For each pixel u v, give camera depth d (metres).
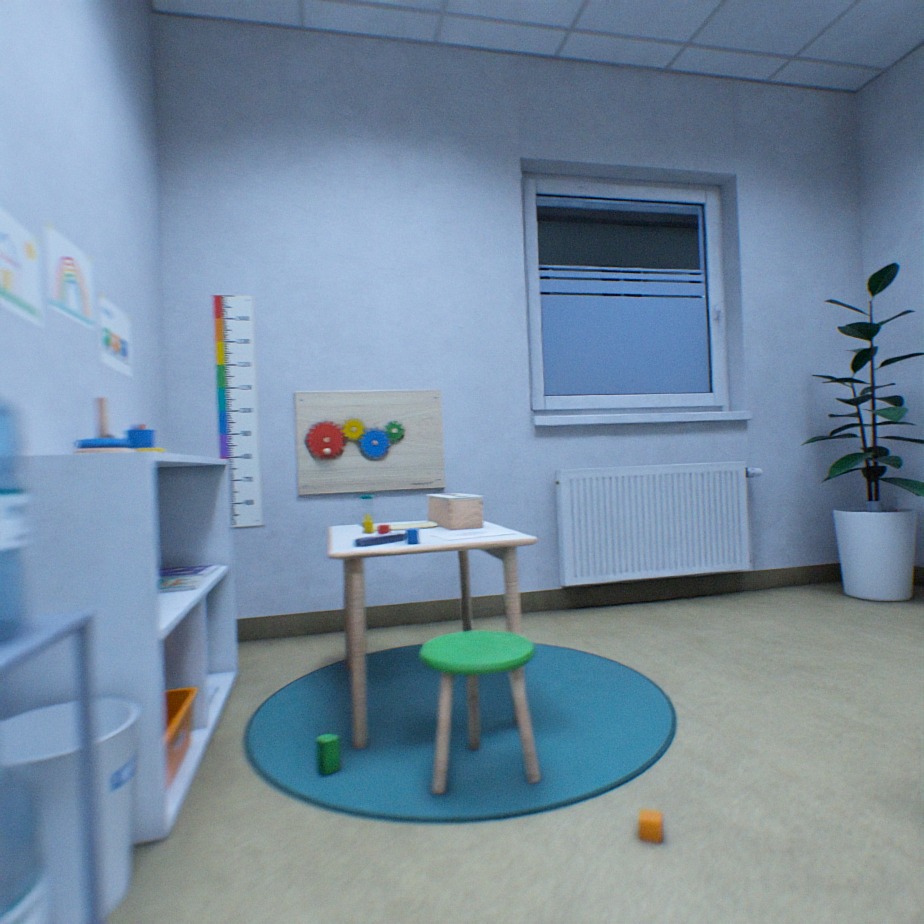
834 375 3.316
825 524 3.292
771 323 3.231
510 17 2.685
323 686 2.017
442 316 2.832
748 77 3.188
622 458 3.029
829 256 3.318
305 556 2.682
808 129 3.297
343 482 2.705
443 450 2.809
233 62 2.638
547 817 1.232
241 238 2.637
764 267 3.225
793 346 3.260
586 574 2.873
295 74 2.696
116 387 1.935
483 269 2.879
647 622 2.647
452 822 1.227
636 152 3.065
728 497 3.049
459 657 1.331
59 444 1.502
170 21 2.583
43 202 1.469
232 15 2.604
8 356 1.275
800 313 3.272
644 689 1.872
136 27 2.332
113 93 2.027
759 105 3.230
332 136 2.729
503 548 1.671
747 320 3.198
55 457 1.178
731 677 1.957
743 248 3.198
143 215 2.320
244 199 2.642
